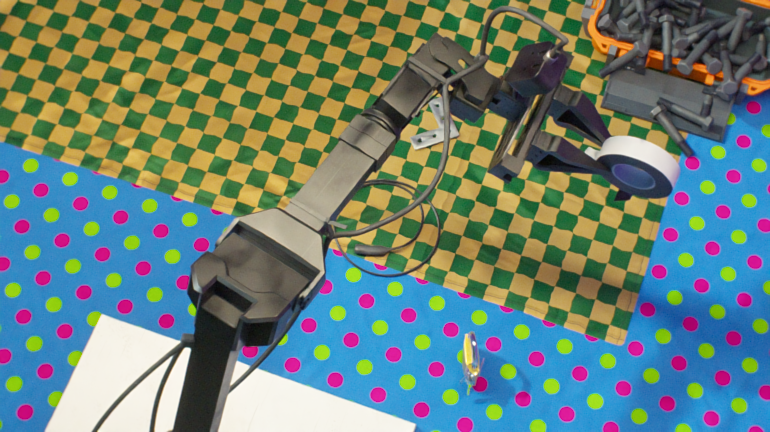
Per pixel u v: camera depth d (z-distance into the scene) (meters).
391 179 1.938
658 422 1.809
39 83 1.988
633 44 1.956
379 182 1.935
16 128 1.957
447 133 1.512
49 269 1.873
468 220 1.918
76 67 2.000
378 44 2.030
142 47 2.017
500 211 1.925
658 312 1.872
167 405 1.790
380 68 2.013
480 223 1.917
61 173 1.932
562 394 1.821
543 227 1.917
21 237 1.891
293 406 1.794
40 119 1.964
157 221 1.906
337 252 1.894
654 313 1.871
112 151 1.947
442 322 1.857
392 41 2.032
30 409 1.793
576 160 1.574
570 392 1.822
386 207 1.923
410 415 1.804
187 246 1.892
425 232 1.909
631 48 1.985
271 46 2.023
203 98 1.985
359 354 1.836
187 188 1.927
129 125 1.964
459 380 1.825
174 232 1.900
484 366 1.834
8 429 1.782
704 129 1.968
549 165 1.597
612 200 1.937
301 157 1.951
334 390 1.815
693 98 1.995
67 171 1.933
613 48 1.984
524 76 1.494
